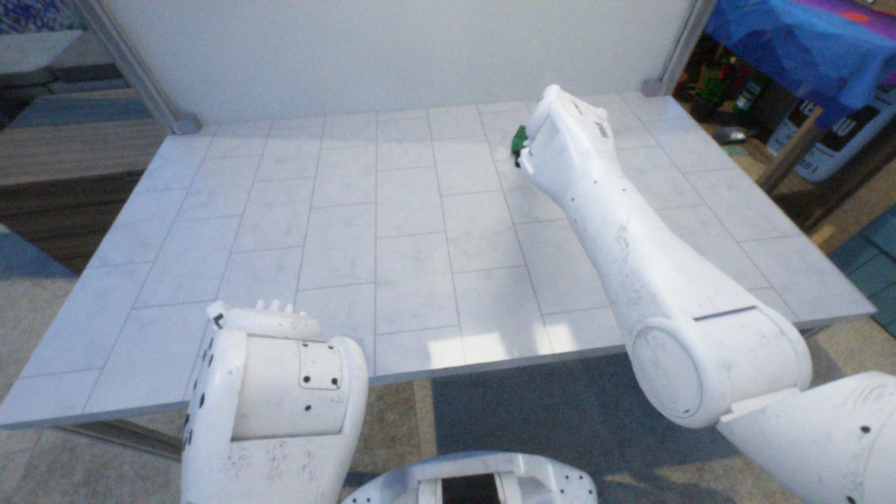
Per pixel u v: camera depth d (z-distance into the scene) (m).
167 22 0.794
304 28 0.836
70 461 1.134
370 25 0.849
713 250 0.700
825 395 0.198
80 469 1.120
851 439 0.179
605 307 0.626
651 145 0.909
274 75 0.908
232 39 0.835
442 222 0.753
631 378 1.275
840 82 1.044
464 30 0.883
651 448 1.139
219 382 0.199
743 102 1.741
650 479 1.088
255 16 0.806
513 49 0.933
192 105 0.940
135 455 1.142
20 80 1.468
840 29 1.026
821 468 0.187
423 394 1.249
